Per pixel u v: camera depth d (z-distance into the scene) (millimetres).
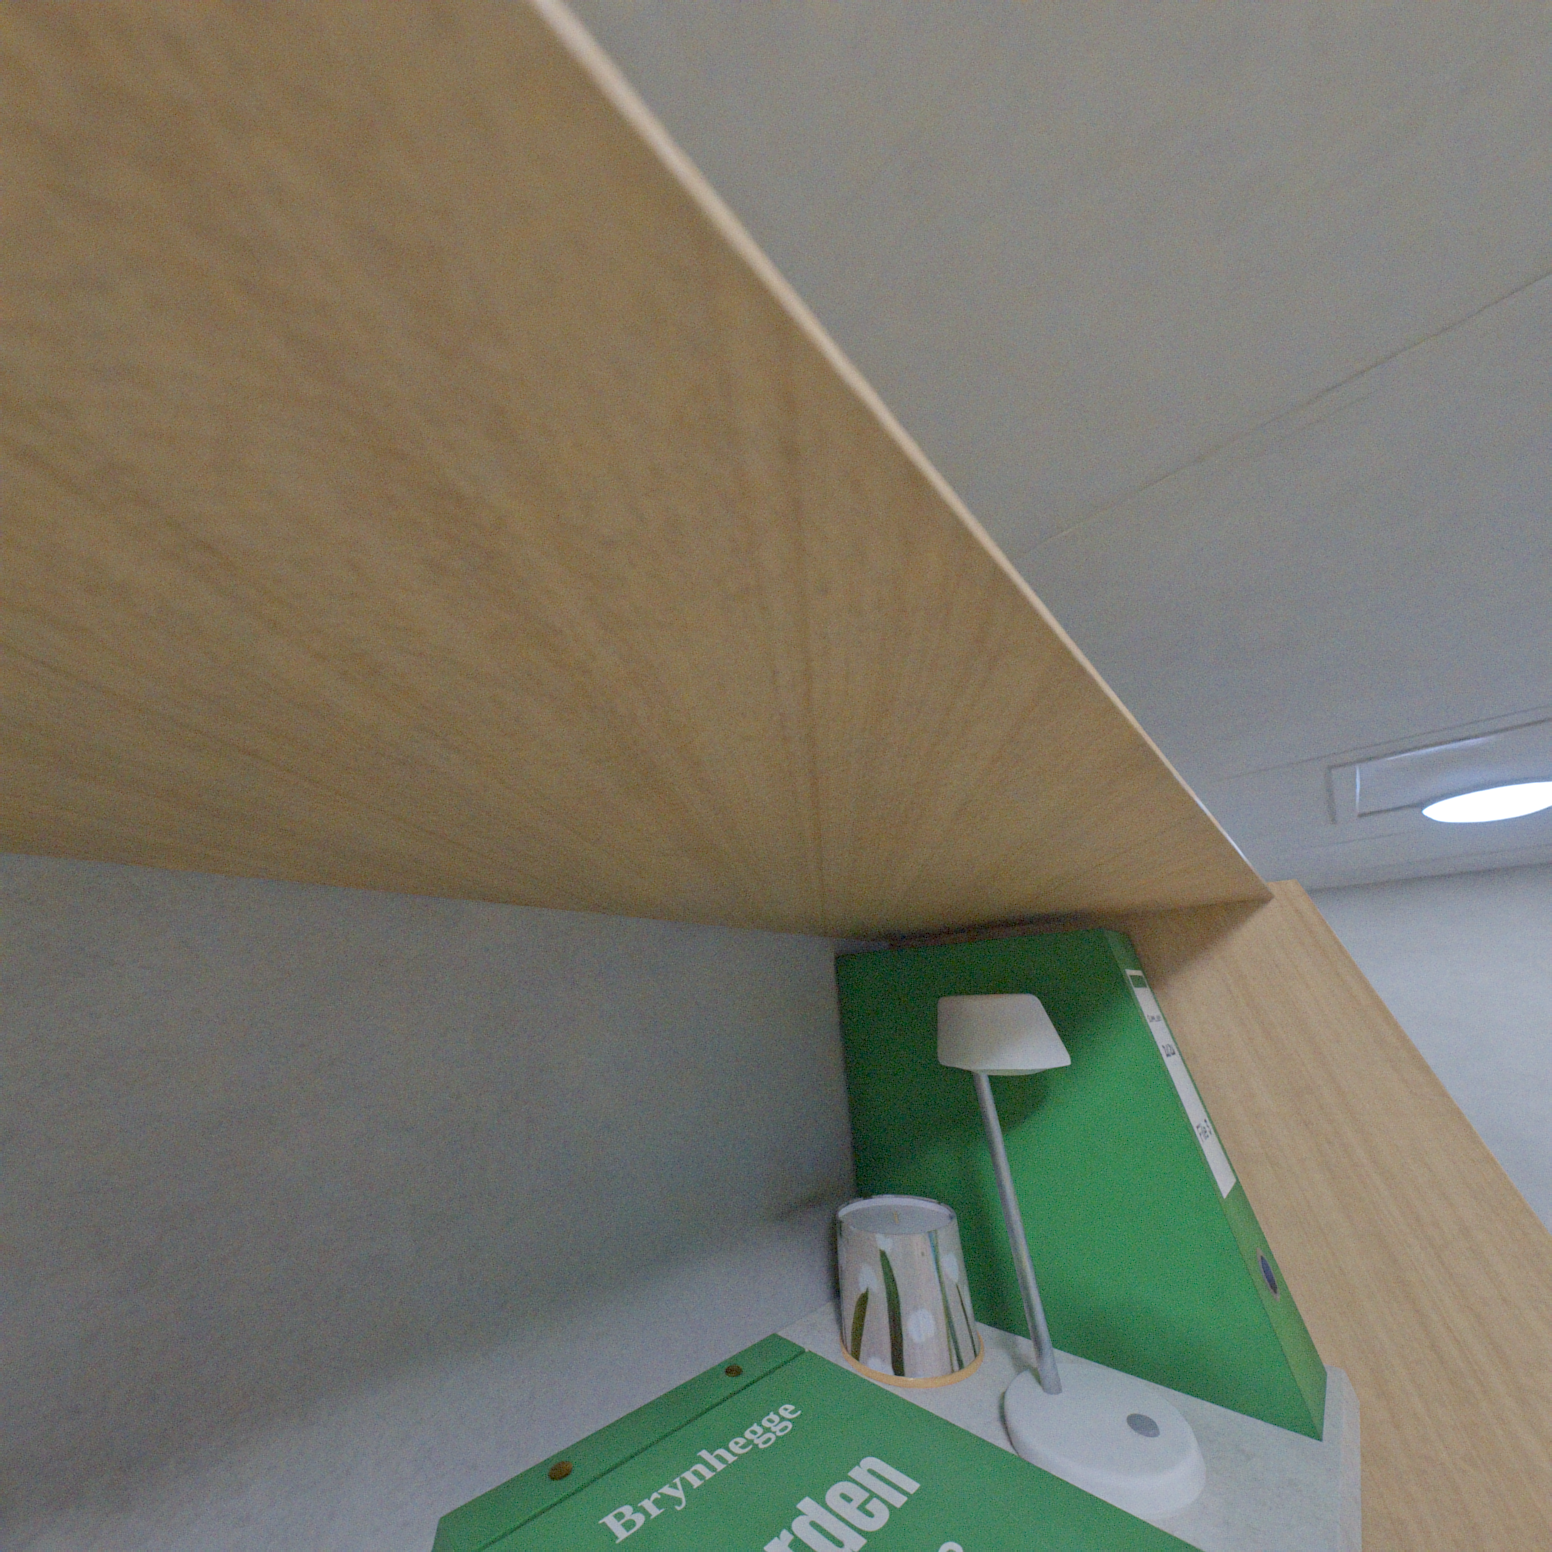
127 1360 200
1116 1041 388
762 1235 390
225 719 137
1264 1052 393
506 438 72
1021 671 126
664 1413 266
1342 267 424
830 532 88
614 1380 294
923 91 337
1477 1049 2091
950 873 321
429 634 109
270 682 122
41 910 236
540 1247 299
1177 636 853
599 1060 369
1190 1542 214
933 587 100
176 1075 240
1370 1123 346
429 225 53
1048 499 613
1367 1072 357
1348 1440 266
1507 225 403
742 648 115
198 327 60
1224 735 1182
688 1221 360
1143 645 872
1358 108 348
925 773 181
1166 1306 313
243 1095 250
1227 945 436
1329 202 389
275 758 158
